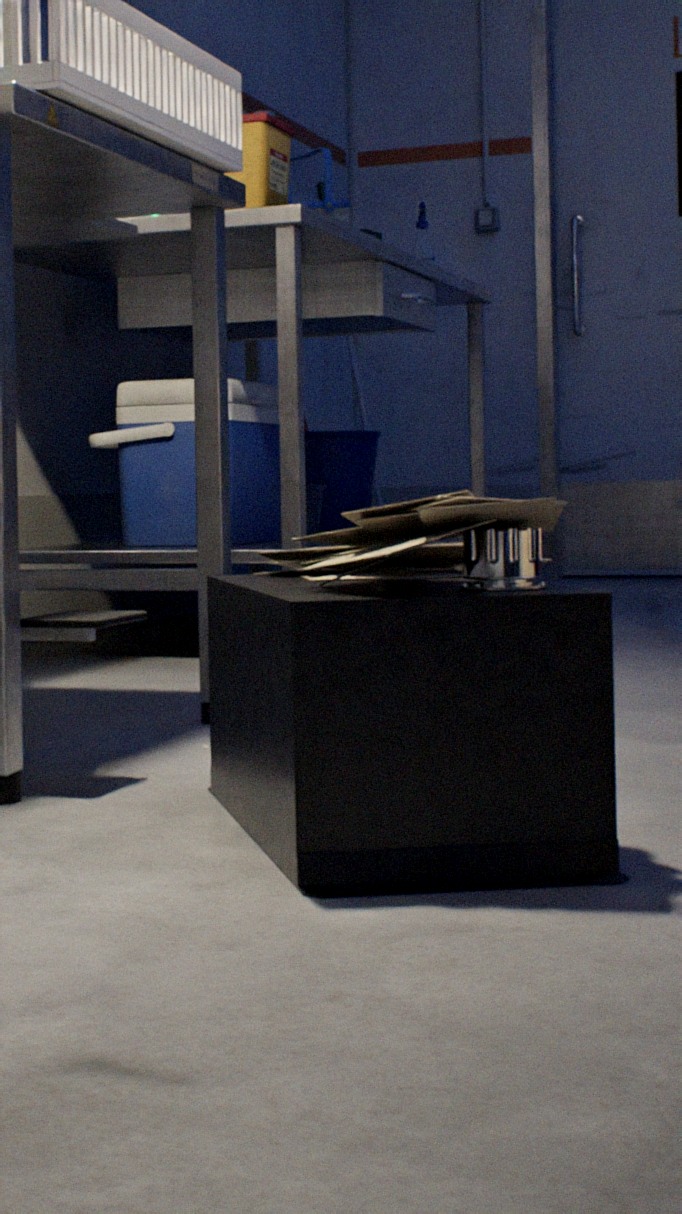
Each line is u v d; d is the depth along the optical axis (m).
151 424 3.708
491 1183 0.871
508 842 1.541
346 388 6.407
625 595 5.325
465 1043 1.090
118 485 4.521
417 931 1.366
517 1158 0.903
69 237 3.037
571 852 1.545
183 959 1.298
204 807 1.917
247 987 1.222
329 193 4.053
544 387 6.230
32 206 2.573
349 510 4.598
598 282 6.281
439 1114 0.968
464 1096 0.996
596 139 6.284
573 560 6.311
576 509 6.307
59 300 4.226
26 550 3.639
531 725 1.545
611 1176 0.877
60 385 4.221
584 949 1.304
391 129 6.435
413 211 6.405
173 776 2.128
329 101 6.289
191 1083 1.027
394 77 6.431
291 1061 1.063
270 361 5.637
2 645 1.958
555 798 1.547
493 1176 0.880
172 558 3.480
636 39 6.234
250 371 5.138
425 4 6.390
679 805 1.873
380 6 6.450
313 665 1.521
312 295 3.990
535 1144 0.921
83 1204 0.856
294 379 3.390
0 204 1.969
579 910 1.423
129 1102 0.997
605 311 6.272
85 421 4.346
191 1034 1.119
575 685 1.550
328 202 4.054
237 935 1.365
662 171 6.201
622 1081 1.015
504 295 6.286
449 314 6.357
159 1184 0.878
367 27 6.468
